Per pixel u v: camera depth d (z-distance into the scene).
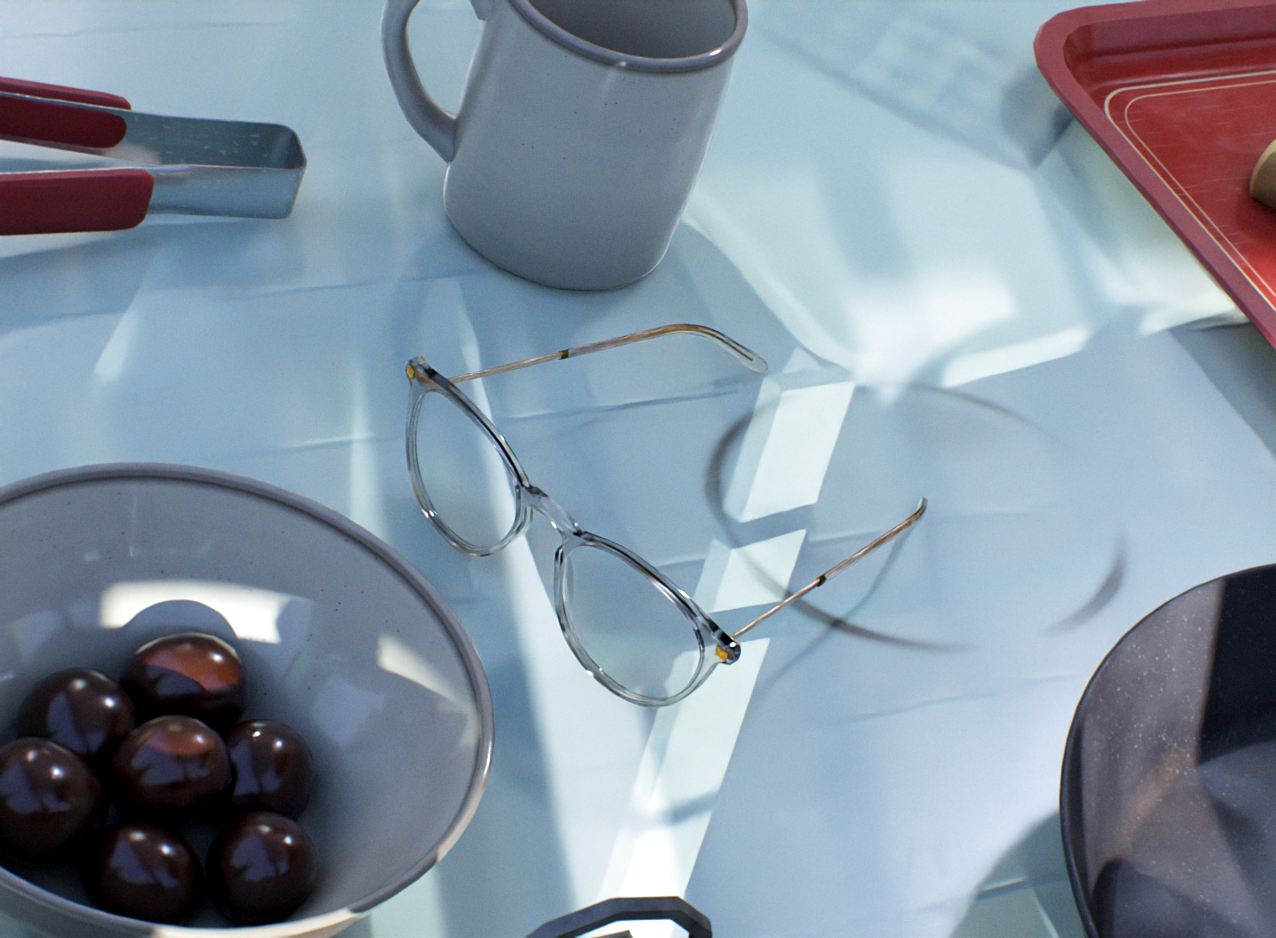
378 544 0.829
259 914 0.780
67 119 0.998
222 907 0.783
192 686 0.813
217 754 0.791
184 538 0.836
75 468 0.820
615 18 1.043
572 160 0.987
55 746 0.777
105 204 0.974
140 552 0.834
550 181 0.993
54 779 0.767
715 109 0.999
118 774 0.787
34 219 0.965
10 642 0.816
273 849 0.780
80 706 0.799
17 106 0.991
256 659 0.840
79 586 0.829
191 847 0.804
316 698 0.835
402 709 0.821
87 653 0.830
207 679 0.815
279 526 0.836
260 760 0.804
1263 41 1.241
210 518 0.836
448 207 1.033
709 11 1.020
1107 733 0.892
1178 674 0.924
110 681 0.810
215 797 0.791
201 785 0.786
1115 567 0.997
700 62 0.972
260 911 0.780
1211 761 0.938
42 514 0.817
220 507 0.835
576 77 0.968
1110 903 0.884
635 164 0.990
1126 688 0.901
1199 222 1.147
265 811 0.794
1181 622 0.920
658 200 1.007
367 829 0.805
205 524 0.836
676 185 1.008
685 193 1.019
